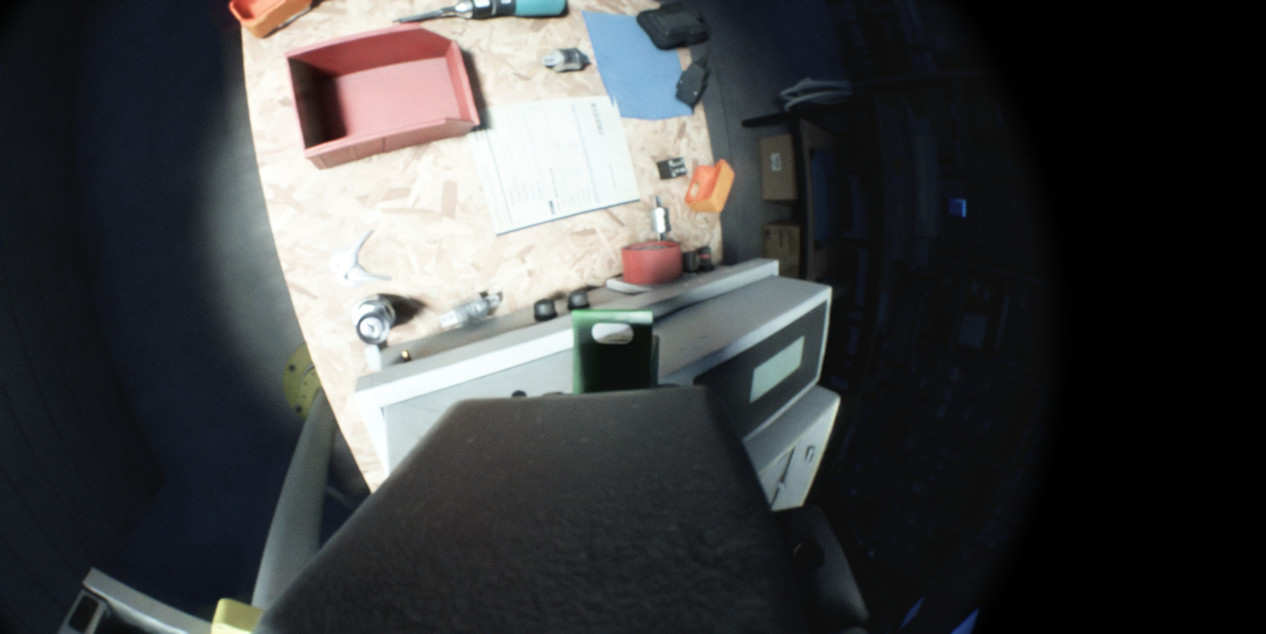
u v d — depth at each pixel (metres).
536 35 0.323
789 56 1.413
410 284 0.362
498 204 0.366
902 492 1.067
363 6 0.262
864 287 2.482
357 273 0.339
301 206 0.309
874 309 0.944
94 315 0.781
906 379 1.113
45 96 0.385
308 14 0.248
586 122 0.368
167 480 1.014
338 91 0.282
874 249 0.893
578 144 0.373
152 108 0.697
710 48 0.293
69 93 0.496
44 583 0.260
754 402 0.246
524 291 0.401
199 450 1.040
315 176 0.305
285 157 0.290
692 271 0.394
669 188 0.426
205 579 1.159
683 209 0.441
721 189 0.385
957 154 0.869
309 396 1.025
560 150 0.369
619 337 0.107
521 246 0.387
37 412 0.452
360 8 0.262
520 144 0.355
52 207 0.547
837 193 1.226
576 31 0.333
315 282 0.332
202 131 0.796
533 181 0.370
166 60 0.657
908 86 0.715
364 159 0.315
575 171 0.380
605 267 0.425
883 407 1.146
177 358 0.947
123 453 0.804
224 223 0.907
